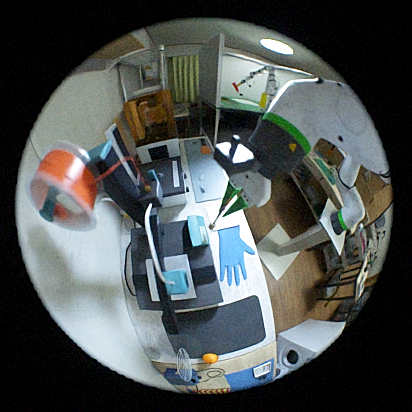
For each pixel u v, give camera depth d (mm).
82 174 88
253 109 1043
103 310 155
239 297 318
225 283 347
